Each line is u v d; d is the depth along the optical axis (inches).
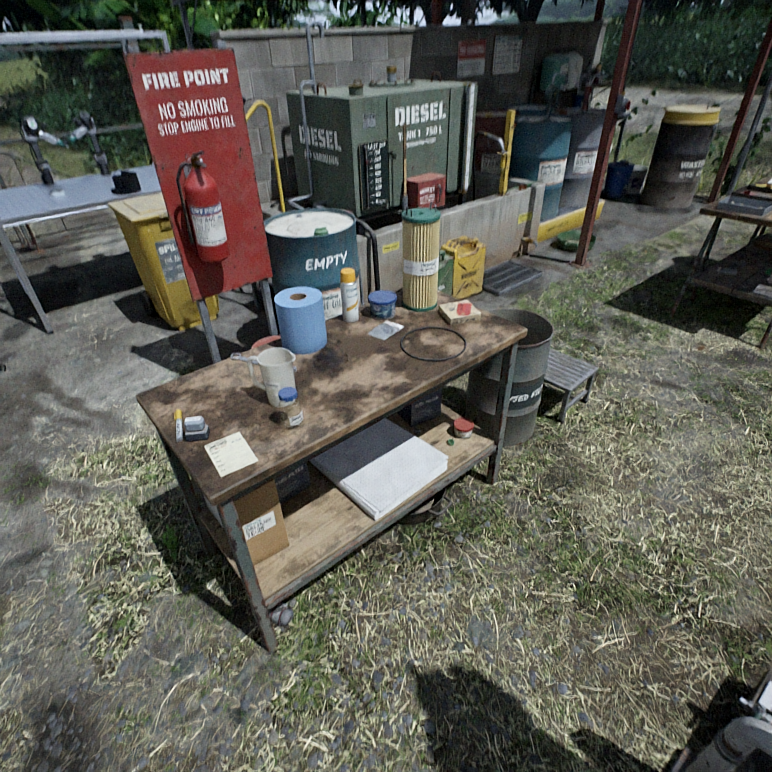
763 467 95.13
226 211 102.36
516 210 173.54
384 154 140.79
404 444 84.29
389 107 135.59
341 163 140.55
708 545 81.35
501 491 92.20
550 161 184.08
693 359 126.36
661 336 136.15
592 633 70.10
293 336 68.75
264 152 162.03
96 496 94.50
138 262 141.60
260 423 58.08
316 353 70.52
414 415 89.91
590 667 66.46
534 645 68.96
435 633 70.60
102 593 77.74
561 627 71.01
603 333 138.48
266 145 161.44
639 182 247.33
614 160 258.47
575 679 65.30
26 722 63.09
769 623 70.53
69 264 195.55
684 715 61.50
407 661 67.85
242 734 61.35
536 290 162.06
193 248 101.34
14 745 61.12
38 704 64.89
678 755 58.17
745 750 44.08
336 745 59.97
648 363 125.53
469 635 70.50
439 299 83.50
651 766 57.39
